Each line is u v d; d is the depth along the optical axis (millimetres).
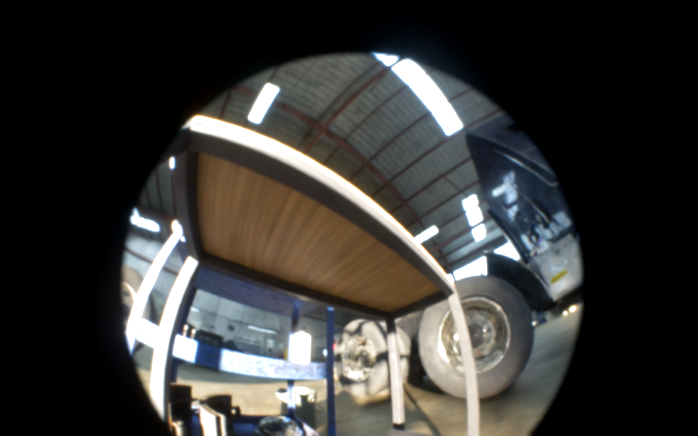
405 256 292
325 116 3458
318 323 16010
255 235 259
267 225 243
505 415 339
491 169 1399
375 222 219
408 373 1570
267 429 375
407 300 581
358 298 542
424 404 1076
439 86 1645
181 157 61
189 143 54
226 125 75
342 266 373
